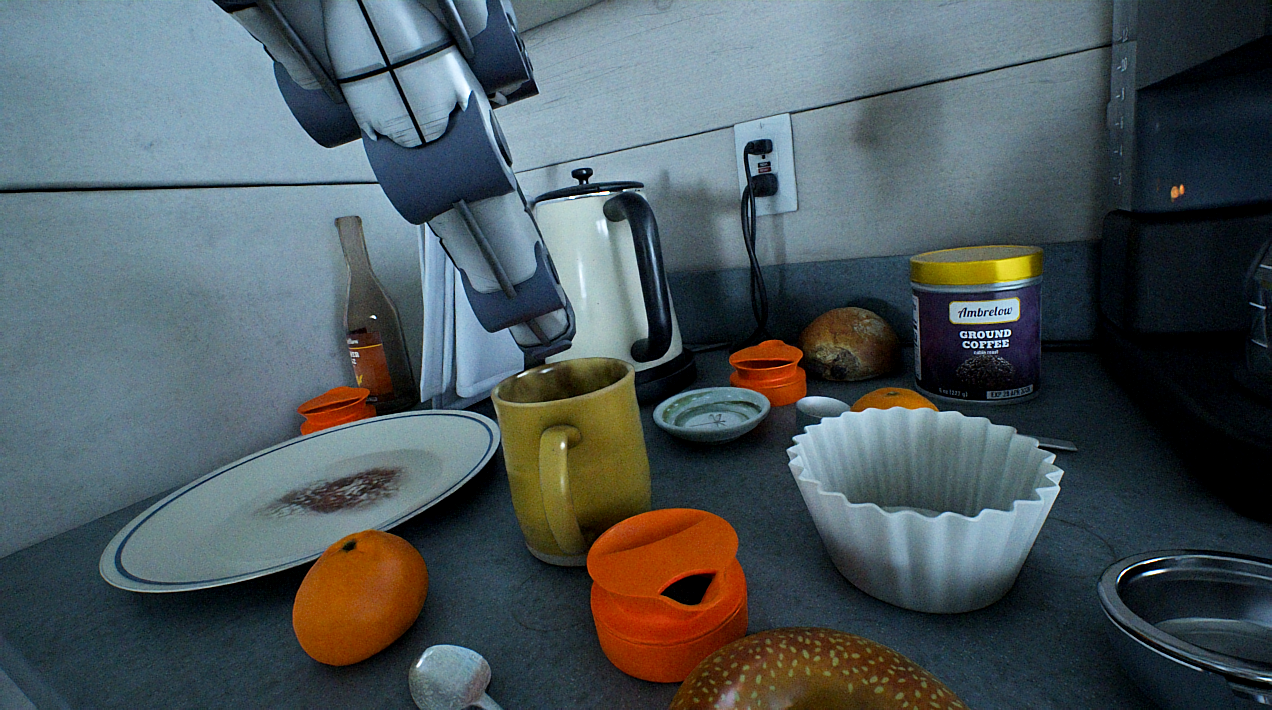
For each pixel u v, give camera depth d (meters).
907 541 0.220
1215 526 0.261
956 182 0.571
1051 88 0.516
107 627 0.305
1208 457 0.281
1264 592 0.192
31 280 0.437
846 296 0.631
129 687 0.257
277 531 0.375
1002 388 0.421
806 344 0.539
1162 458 0.323
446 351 0.542
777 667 0.180
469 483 0.420
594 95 0.750
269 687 0.245
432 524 0.367
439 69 0.086
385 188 0.090
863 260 0.614
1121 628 0.182
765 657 0.182
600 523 0.290
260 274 0.582
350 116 0.092
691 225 0.728
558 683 0.225
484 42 0.090
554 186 0.821
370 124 0.088
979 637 0.218
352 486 0.430
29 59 0.439
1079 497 0.297
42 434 0.440
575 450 0.281
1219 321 0.373
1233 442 0.267
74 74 0.461
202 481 0.440
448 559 0.324
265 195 0.588
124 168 0.488
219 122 0.552
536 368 0.348
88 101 0.468
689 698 0.170
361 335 0.596
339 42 0.082
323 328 0.639
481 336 0.546
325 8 0.080
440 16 0.086
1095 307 0.522
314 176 0.634
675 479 0.380
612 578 0.225
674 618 0.220
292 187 0.613
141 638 0.292
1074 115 0.512
